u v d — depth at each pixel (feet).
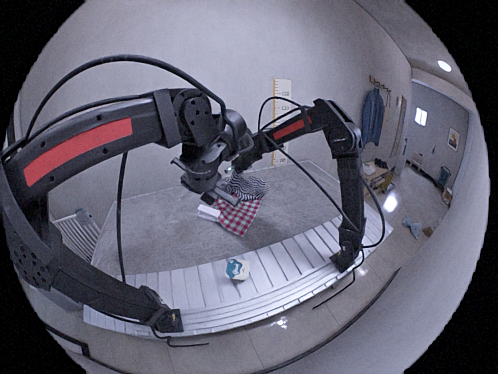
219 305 1.007
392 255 3.136
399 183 6.473
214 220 1.953
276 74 2.516
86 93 1.323
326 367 0.675
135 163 2.525
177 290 1.172
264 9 1.533
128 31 1.038
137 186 2.780
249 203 2.223
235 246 1.633
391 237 3.720
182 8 1.152
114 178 2.463
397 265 2.767
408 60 2.734
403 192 5.714
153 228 1.836
